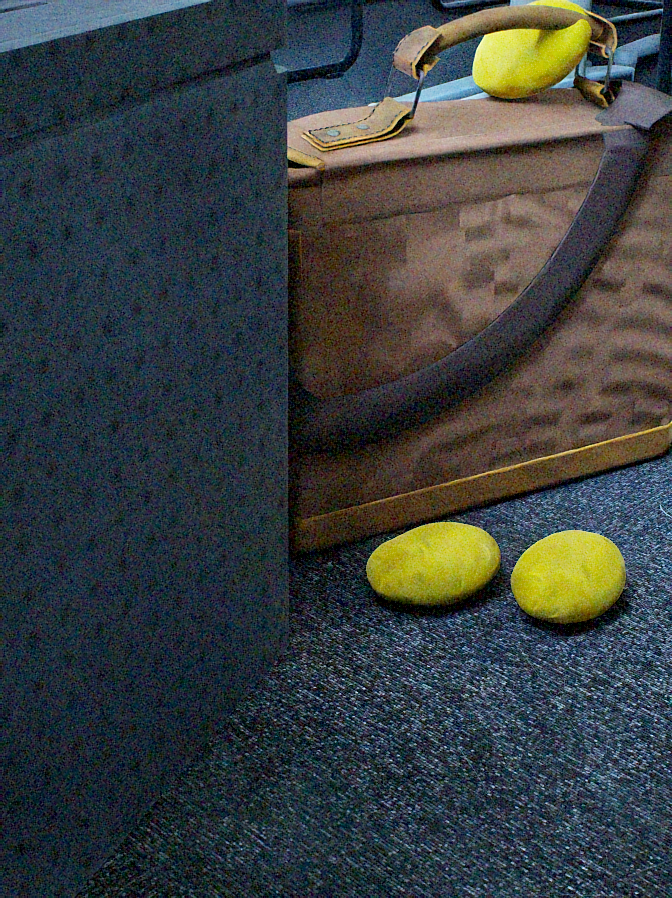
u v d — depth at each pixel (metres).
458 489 1.090
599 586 0.936
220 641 0.829
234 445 0.794
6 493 0.592
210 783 0.805
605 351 1.109
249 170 0.745
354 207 0.940
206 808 0.785
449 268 0.997
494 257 1.014
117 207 0.630
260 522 0.850
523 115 1.036
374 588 0.960
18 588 0.615
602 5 3.889
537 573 0.926
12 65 0.539
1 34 0.589
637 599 0.996
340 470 1.021
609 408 1.142
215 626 0.818
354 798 0.794
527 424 1.098
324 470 1.014
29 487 0.607
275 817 0.779
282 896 0.723
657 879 0.737
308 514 1.026
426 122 0.997
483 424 1.073
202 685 0.817
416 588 0.945
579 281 1.056
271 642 0.905
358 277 0.961
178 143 0.669
